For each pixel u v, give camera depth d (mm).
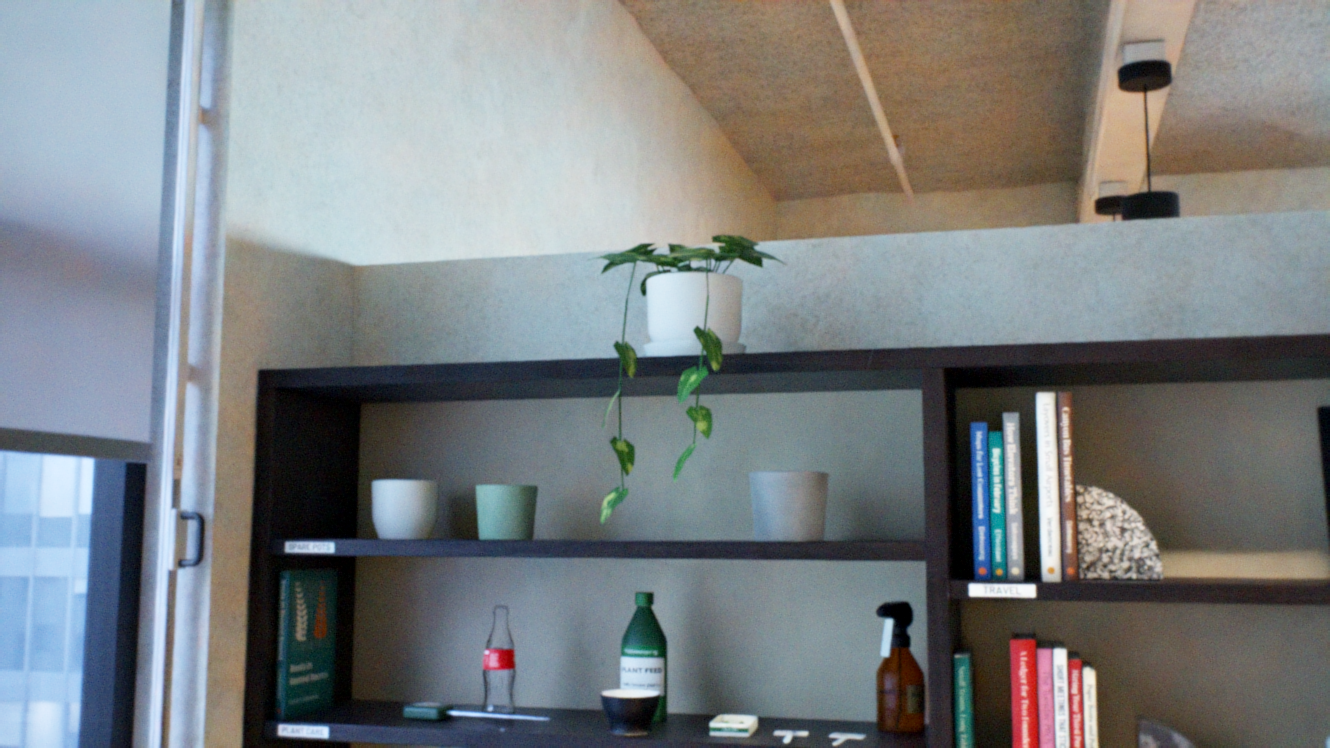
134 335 1921
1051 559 1777
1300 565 1917
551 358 2297
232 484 2039
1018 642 1771
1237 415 1964
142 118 1953
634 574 2190
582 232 3683
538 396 2227
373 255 2502
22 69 1721
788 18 4206
